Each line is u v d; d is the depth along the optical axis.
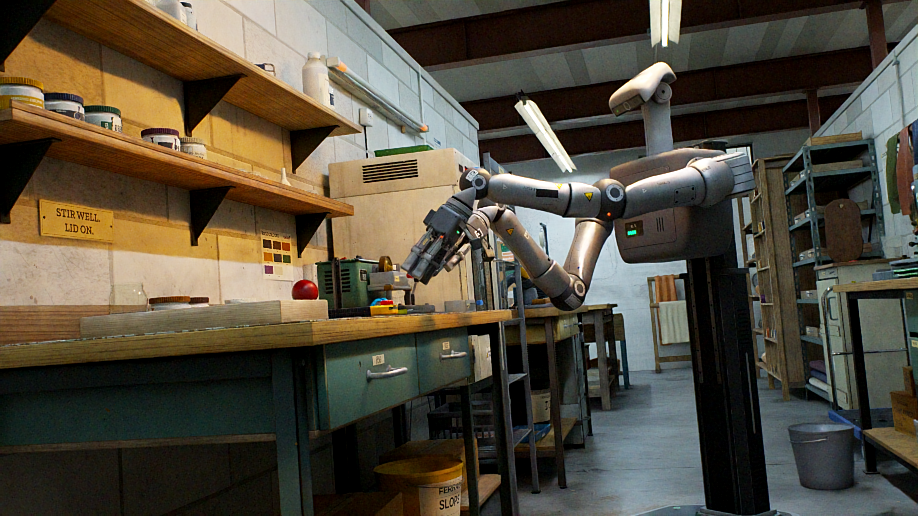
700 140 9.716
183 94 2.128
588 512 3.446
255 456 2.317
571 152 10.054
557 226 10.802
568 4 5.878
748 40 7.079
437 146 4.674
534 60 7.162
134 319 1.319
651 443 5.005
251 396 1.230
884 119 5.191
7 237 1.503
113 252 1.793
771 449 4.512
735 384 2.171
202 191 2.108
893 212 4.529
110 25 1.708
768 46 7.296
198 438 1.246
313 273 2.725
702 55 7.405
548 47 5.841
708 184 1.926
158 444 1.261
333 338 1.226
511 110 8.306
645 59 7.394
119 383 1.242
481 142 10.319
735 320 2.181
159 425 1.262
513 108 8.302
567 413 5.034
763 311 7.358
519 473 4.396
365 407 1.360
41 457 1.534
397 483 2.388
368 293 2.278
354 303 2.211
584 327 8.429
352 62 3.417
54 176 1.635
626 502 3.567
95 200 1.749
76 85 1.725
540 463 4.637
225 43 2.372
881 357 4.779
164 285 1.966
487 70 7.354
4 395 1.329
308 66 2.661
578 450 4.961
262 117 2.534
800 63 7.698
